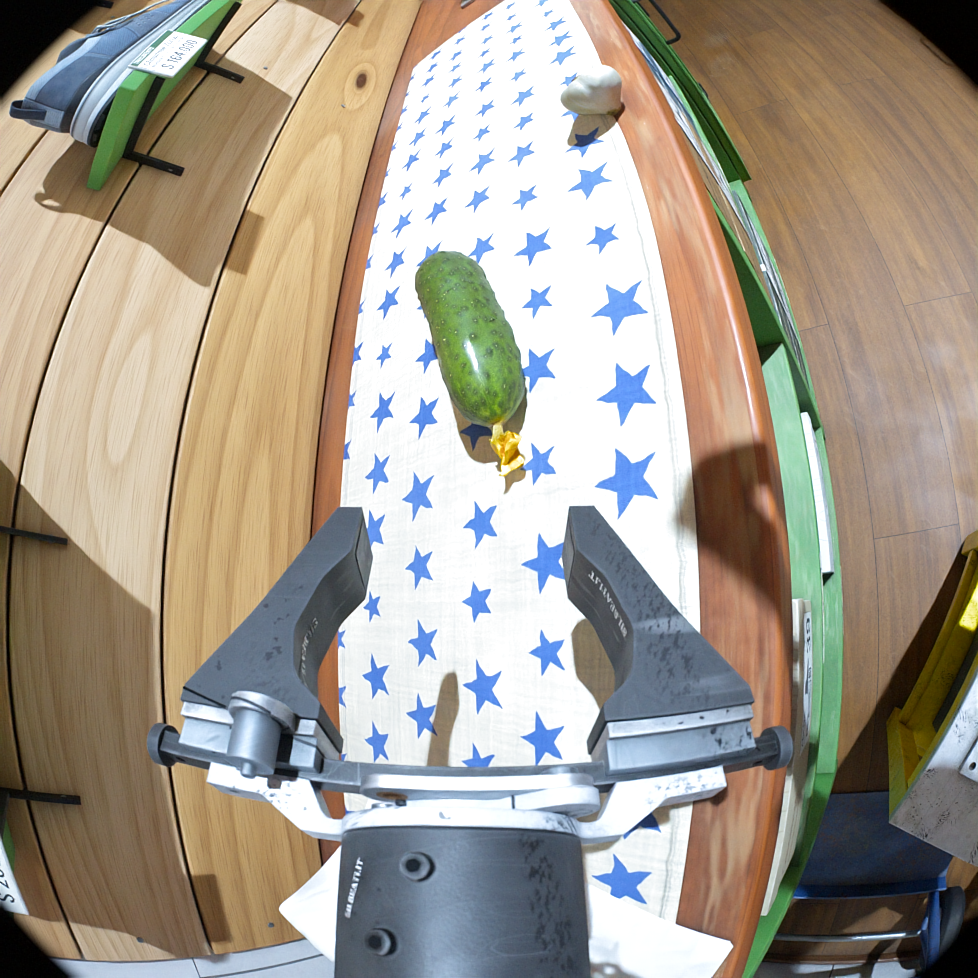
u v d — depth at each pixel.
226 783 0.100
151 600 0.317
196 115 0.355
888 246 0.723
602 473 0.244
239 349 0.403
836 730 0.644
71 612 0.263
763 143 0.939
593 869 0.202
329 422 0.454
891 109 0.649
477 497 0.300
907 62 0.558
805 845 0.416
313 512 0.446
